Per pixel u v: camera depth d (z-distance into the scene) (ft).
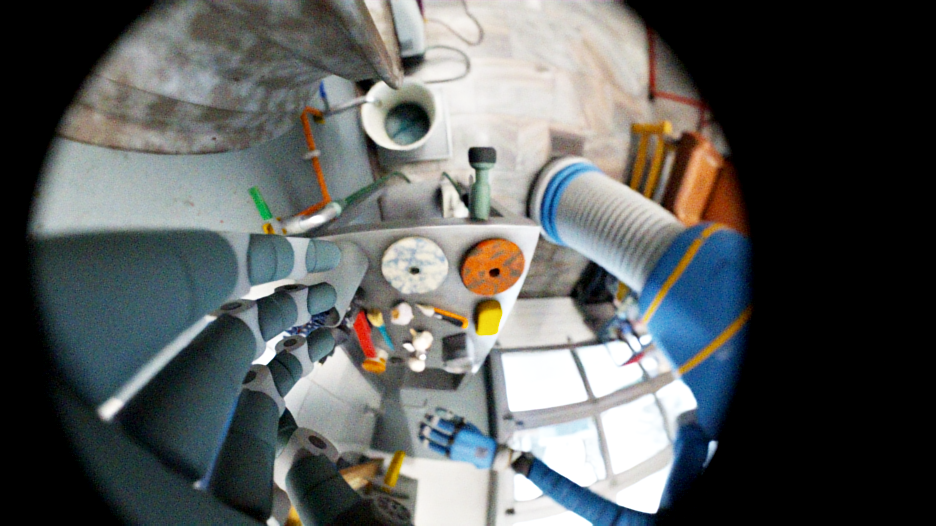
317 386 1.317
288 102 0.329
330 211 0.891
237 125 0.266
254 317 0.225
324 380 1.430
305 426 1.071
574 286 3.694
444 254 1.047
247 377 0.218
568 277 3.591
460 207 2.333
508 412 2.320
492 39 1.011
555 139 1.839
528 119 1.815
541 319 3.689
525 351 3.187
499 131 2.154
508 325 3.862
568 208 1.847
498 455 0.912
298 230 0.859
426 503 1.487
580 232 1.728
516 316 4.006
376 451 2.380
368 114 1.748
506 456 0.873
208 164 0.480
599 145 1.453
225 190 0.607
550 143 1.929
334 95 1.366
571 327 3.177
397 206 3.119
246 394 0.180
